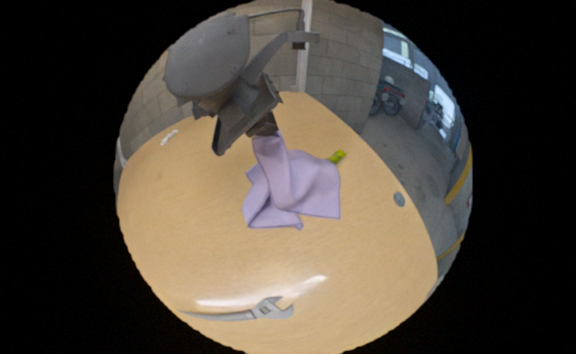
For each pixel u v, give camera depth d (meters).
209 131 0.468
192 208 0.281
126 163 0.355
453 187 0.978
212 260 0.218
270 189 0.255
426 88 1.451
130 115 0.289
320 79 1.047
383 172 0.384
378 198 0.327
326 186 0.313
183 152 0.397
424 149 1.976
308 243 0.260
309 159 0.278
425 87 1.466
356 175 0.369
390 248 0.244
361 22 0.458
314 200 0.309
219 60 0.054
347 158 0.407
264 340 0.107
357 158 0.410
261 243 0.254
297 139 0.444
